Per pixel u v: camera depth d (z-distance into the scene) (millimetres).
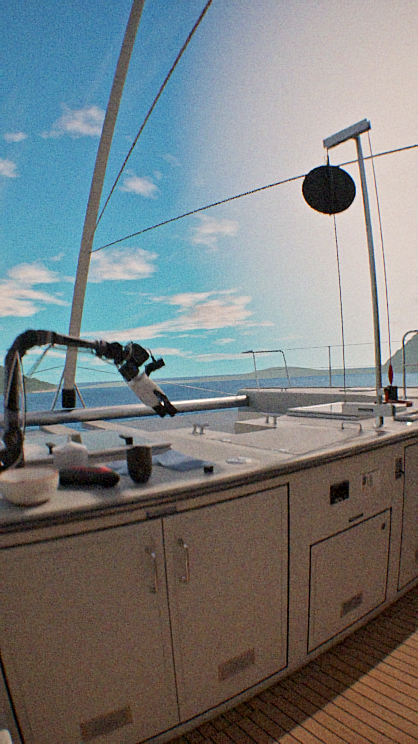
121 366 1329
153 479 1172
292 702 1293
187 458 1448
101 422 4934
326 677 1416
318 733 1125
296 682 1411
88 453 1388
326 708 1242
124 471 1261
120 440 1932
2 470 1072
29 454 1752
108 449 1441
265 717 1225
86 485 1107
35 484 893
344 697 1288
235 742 1114
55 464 1206
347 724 1149
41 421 4725
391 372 1854
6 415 1082
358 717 1175
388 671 1398
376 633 1673
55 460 1197
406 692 1259
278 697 1327
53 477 938
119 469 1290
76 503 947
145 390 1307
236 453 1522
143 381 1307
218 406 6270
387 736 1065
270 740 1114
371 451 1645
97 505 971
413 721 1109
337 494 1510
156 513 1078
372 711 1193
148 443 1556
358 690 1315
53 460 1313
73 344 1207
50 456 1315
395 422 2110
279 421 2437
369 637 1650
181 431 2174
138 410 5487
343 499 1535
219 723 1211
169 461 1371
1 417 4451
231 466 1311
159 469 1299
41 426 4644
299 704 1278
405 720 1121
